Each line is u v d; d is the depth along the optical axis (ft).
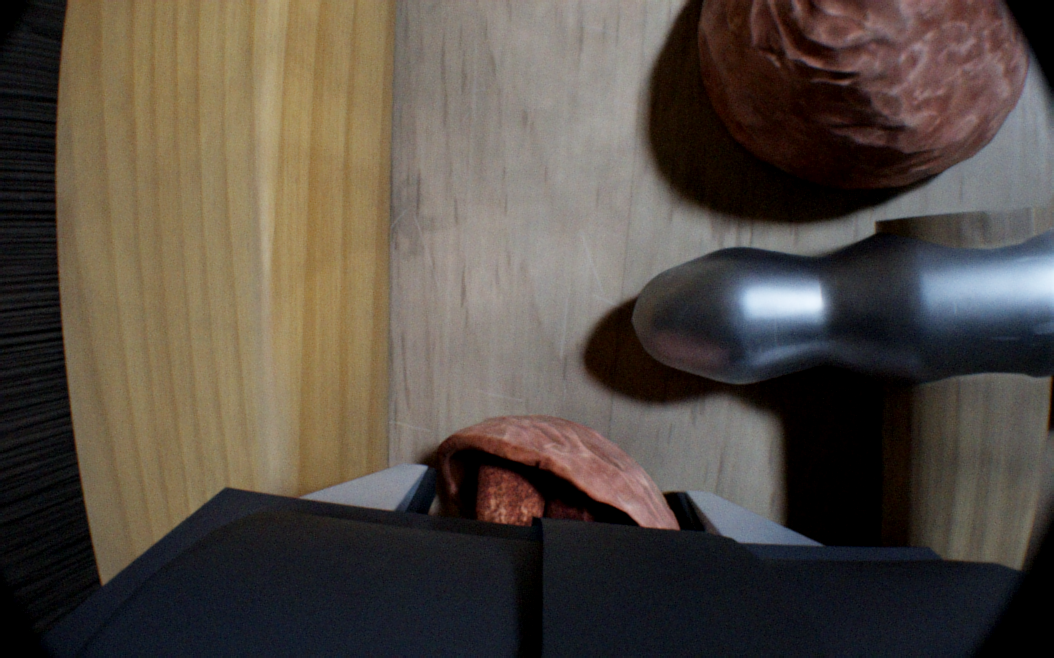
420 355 0.410
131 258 0.357
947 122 0.206
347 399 0.375
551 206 0.351
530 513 0.292
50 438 0.488
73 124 0.380
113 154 0.356
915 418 0.224
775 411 0.308
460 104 0.370
